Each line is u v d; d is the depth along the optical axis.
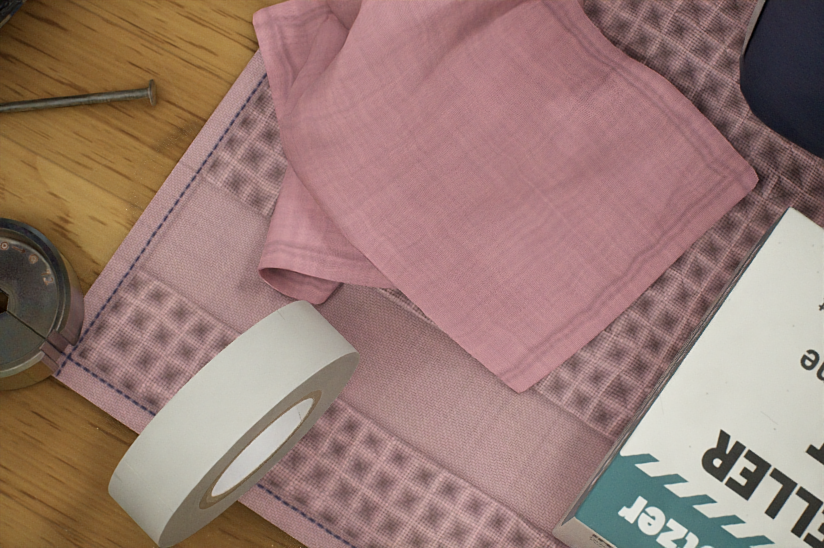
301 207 0.592
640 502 0.523
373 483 0.586
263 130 0.608
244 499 0.586
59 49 0.617
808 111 0.568
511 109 0.583
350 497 0.586
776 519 0.523
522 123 0.583
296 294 0.594
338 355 0.537
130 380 0.593
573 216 0.594
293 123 0.573
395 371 0.593
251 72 0.612
